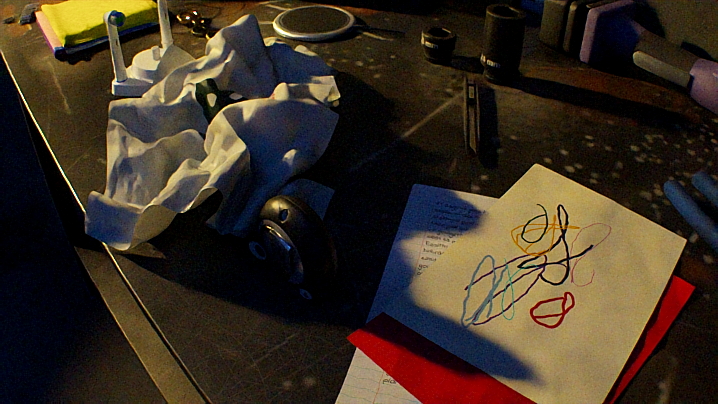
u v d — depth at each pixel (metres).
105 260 1.375
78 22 0.695
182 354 0.353
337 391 0.336
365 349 0.356
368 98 0.580
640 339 0.356
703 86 0.548
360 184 0.479
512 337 0.361
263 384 0.338
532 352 0.352
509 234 0.431
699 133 0.552
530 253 0.416
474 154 0.502
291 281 0.384
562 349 0.353
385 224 0.444
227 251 0.421
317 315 0.379
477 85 0.587
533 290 0.390
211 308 0.381
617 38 0.620
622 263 0.409
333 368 0.348
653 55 0.592
